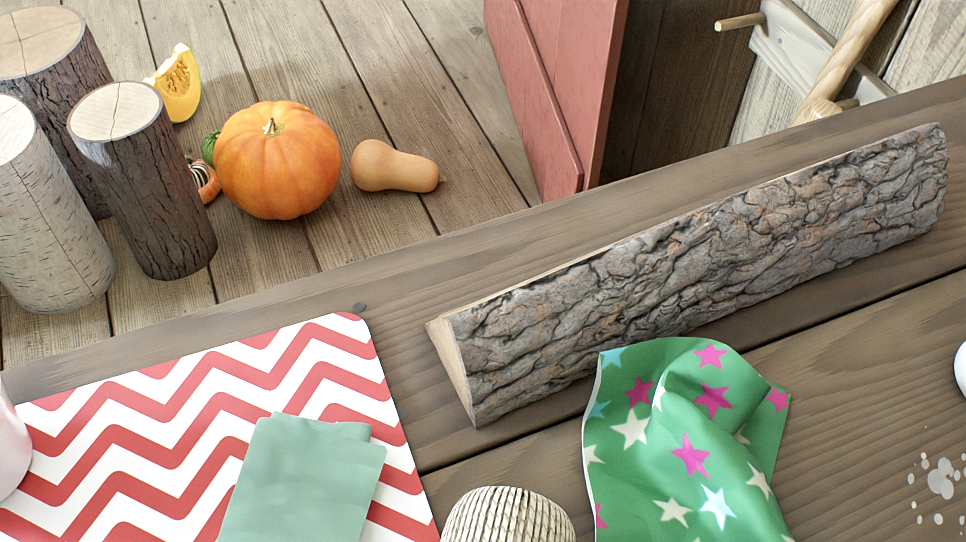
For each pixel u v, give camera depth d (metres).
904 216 0.607
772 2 1.168
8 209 1.432
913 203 0.605
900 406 0.544
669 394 0.492
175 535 0.486
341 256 1.766
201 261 1.730
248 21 2.312
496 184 1.902
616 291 0.522
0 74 1.526
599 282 0.519
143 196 1.526
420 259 0.625
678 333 0.574
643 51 1.592
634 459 0.519
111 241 1.792
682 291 0.547
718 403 0.502
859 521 0.495
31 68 1.538
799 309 0.595
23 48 1.577
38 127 1.447
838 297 0.602
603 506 0.476
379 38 2.258
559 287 0.507
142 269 1.730
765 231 0.554
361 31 2.279
